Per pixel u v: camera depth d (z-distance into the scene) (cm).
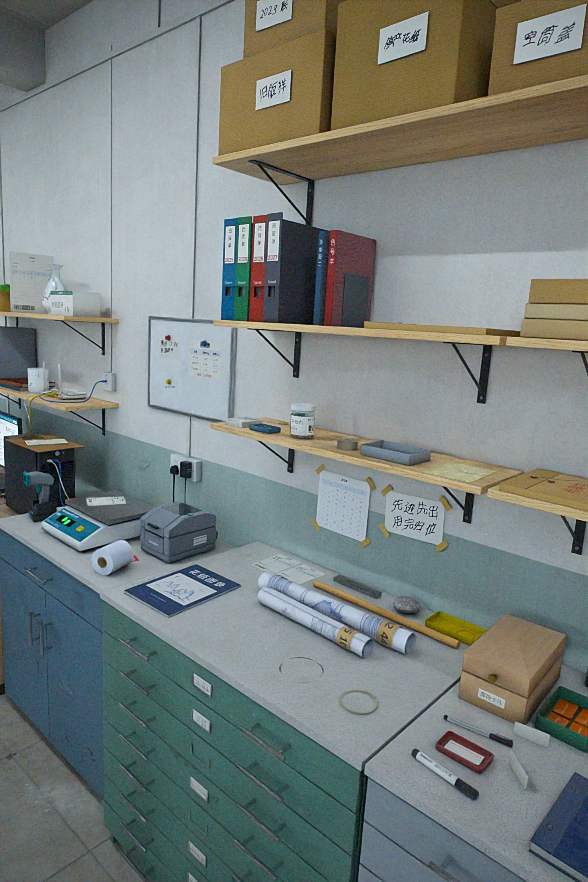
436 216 161.2
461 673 132.3
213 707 142.7
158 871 169.4
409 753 114.8
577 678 144.0
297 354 199.6
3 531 236.5
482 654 130.6
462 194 155.5
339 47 143.7
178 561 209.3
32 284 298.6
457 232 157.6
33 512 242.1
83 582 192.5
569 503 120.5
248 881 140.6
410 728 122.1
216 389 229.4
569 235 138.9
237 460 227.2
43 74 294.4
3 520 239.2
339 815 117.8
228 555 207.3
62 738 219.0
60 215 299.5
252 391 217.5
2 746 231.7
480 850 96.3
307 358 197.9
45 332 323.8
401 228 168.8
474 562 164.3
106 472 295.0
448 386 164.1
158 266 248.3
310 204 189.1
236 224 178.8
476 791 104.0
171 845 163.0
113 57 253.5
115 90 256.1
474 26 124.6
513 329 150.2
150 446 266.3
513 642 136.6
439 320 163.8
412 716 126.0
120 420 281.1
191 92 223.0
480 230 153.3
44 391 289.5
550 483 133.3
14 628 239.5
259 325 174.6
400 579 181.8
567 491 127.0
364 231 177.4
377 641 153.6
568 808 100.7
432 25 126.0
